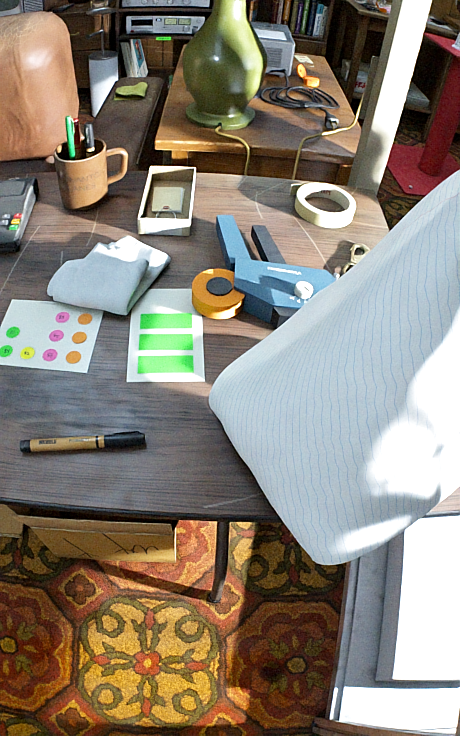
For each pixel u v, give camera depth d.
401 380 0.346
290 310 0.603
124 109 1.217
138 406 0.543
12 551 1.116
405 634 0.848
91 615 1.050
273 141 0.955
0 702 0.881
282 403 0.428
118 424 0.528
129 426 0.528
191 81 0.890
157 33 2.242
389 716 0.824
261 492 0.497
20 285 0.636
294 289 0.616
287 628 1.073
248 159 0.950
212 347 0.599
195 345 0.598
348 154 0.955
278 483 0.438
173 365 0.578
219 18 0.792
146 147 1.134
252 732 0.913
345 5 2.267
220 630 1.060
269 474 0.444
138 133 1.137
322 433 0.394
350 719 0.822
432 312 0.320
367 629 0.945
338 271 0.699
